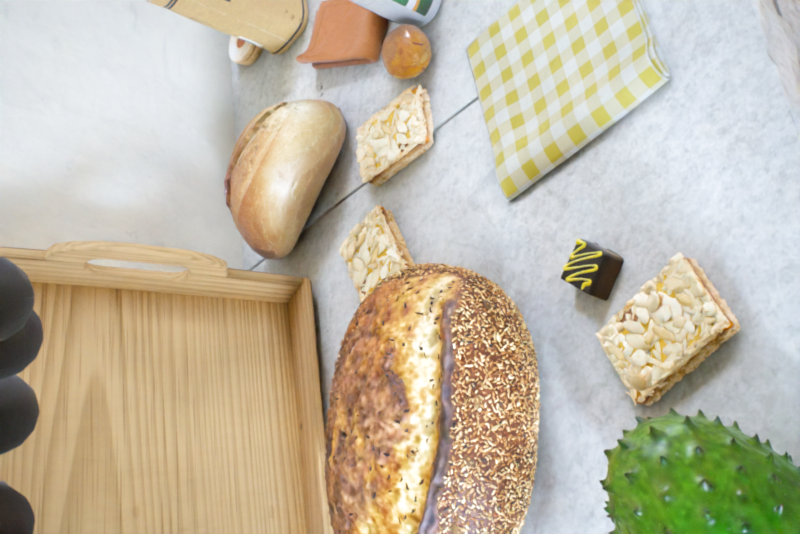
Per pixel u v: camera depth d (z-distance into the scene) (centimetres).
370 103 90.5
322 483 81.2
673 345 59.0
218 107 108.6
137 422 81.0
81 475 77.2
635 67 66.0
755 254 58.1
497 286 69.7
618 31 68.9
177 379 84.1
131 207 95.5
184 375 84.5
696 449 44.2
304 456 84.7
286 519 82.6
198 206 100.9
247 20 99.2
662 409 60.7
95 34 101.6
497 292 68.1
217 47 112.4
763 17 61.9
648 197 64.8
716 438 45.1
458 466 62.3
